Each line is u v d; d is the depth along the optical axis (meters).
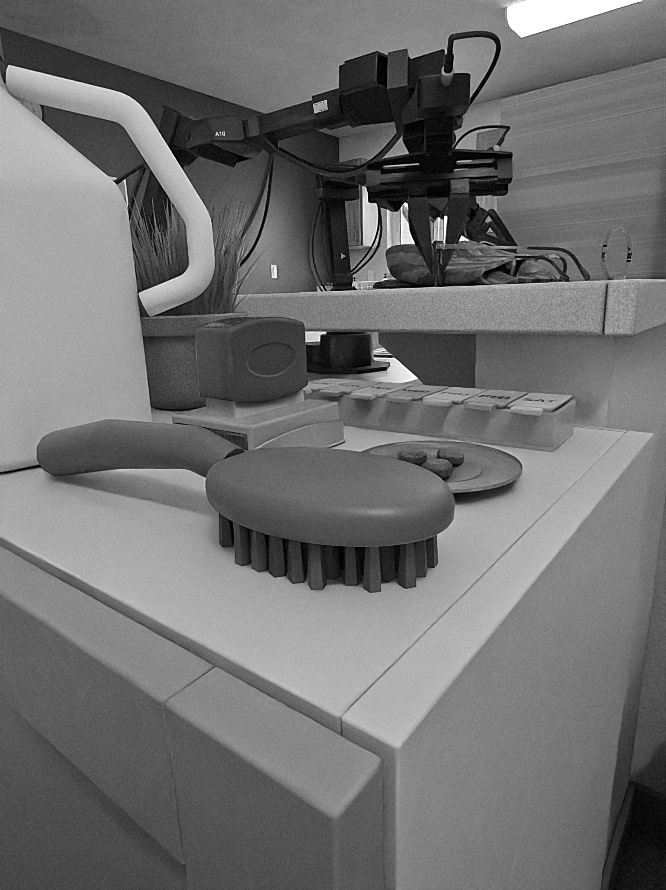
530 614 0.191
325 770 0.118
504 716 0.182
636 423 0.550
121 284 0.371
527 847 0.233
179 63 3.690
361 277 5.738
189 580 0.196
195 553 0.217
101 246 0.354
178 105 4.084
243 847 0.132
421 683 0.141
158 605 0.181
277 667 0.149
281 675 0.145
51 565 0.214
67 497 0.285
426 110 0.510
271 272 5.045
